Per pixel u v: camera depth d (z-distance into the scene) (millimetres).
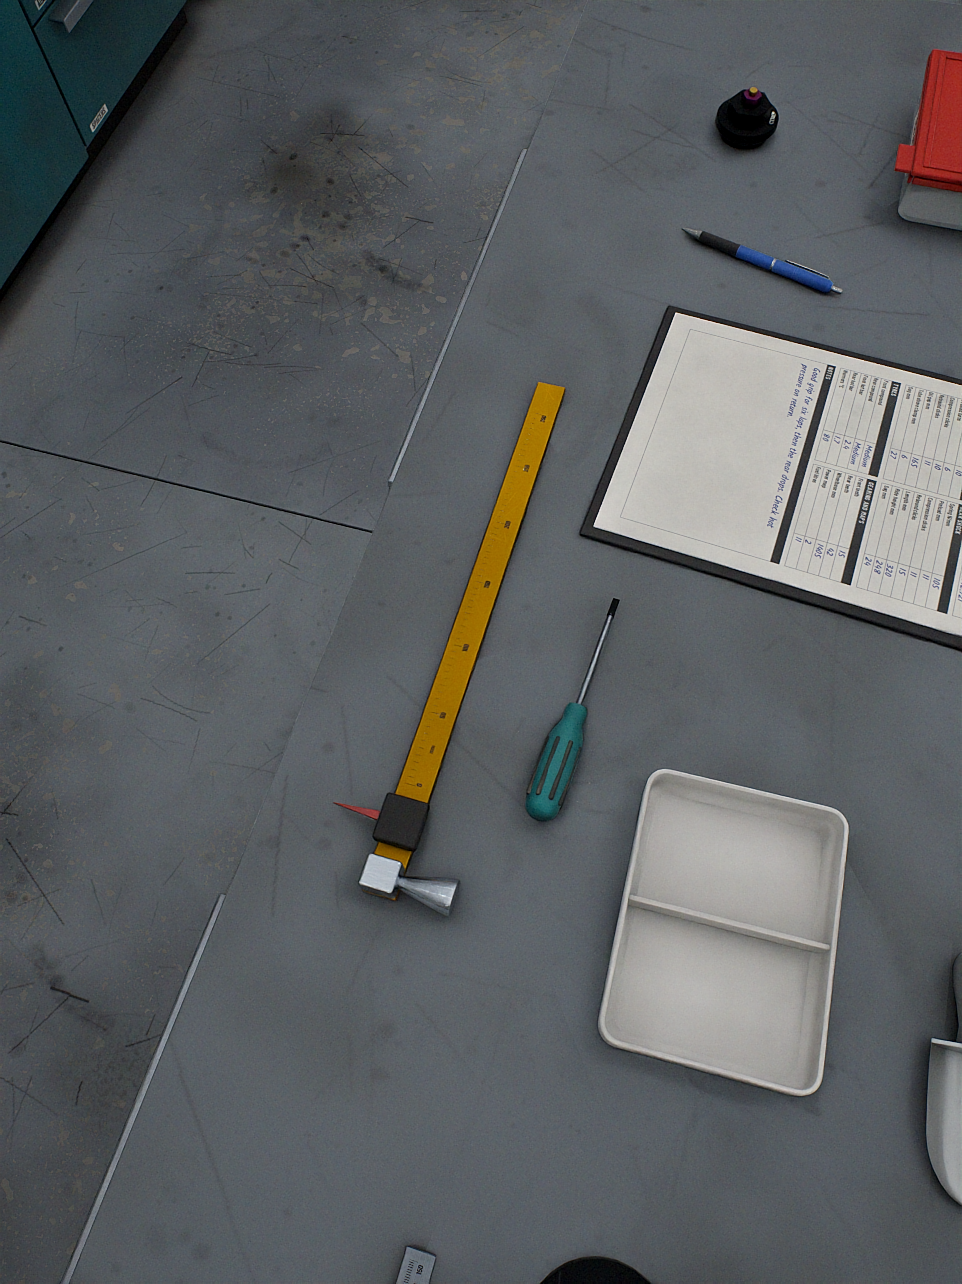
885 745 620
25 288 1981
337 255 1994
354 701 644
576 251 810
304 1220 517
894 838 594
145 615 1651
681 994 557
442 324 1907
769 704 634
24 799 1518
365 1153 530
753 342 756
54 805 1513
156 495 1755
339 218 2039
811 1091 514
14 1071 1351
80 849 1482
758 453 712
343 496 1742
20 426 1830
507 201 838
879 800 605
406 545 694
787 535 682
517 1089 541
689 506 694
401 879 577
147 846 1481
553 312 783
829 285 775
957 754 616
